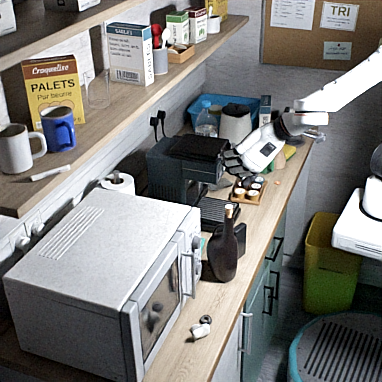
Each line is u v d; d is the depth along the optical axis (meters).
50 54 1.503
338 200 2.753
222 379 1.586
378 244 1.615
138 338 1.213
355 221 1.699
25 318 1.301
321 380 2.048
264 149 1.425
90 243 1.356
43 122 1.242
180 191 1.778
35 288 1.223
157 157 1.747
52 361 1.362
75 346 1.278
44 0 1.253
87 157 1.286
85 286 1.216
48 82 1.339
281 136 1.398
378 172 1.661
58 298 1.208
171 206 1.494
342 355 2.148
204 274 1.637
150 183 1.811
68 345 1.287
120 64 1.658
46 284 1.226
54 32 1.084
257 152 1.429
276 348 2.525
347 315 2.339
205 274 1.637
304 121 1.327
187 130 2.540
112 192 1.568
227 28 2.218
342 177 2.680
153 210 1.479
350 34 2.318
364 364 2.108
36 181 1.161
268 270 2.010
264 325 2.159
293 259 2.996
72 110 1.265
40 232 1.476
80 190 1.689
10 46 1.005
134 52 1.611
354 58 2.362
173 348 1.388
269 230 1.825
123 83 1.680
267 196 2.013
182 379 1.303
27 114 1.453
